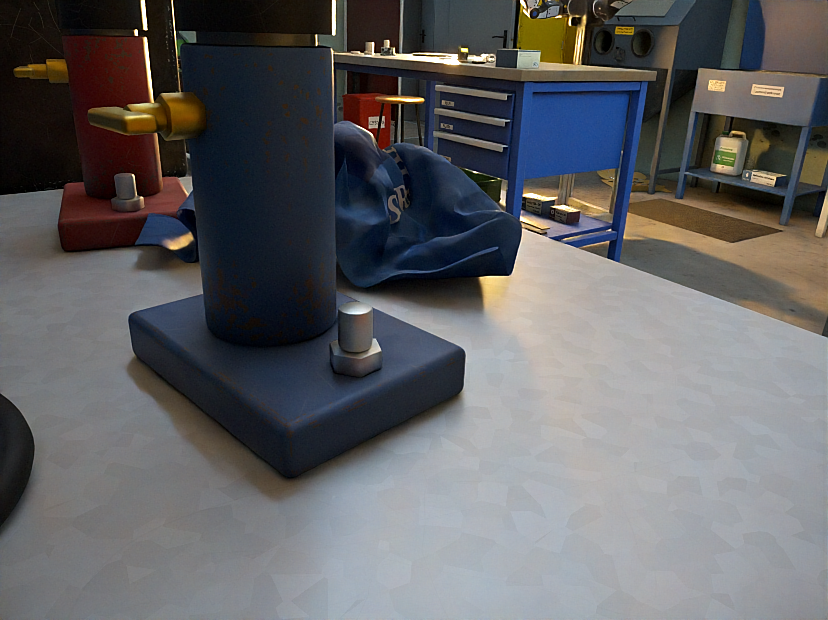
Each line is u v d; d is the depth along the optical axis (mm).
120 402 256
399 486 214
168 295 360
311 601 169
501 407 262
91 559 179
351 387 230
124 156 457
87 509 198
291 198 237
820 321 2569
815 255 3406
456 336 323
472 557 186
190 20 214
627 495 213
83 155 459
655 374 292
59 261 406
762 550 191
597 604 171
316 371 240
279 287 248
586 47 3263
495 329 332
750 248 3481
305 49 222
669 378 289
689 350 317
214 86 219
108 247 432
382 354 254
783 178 4117
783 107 3819
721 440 245
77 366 282
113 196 465
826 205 3679
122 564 178
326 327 270
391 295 371
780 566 185
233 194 233
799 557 189
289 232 241
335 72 3539
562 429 249
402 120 4170
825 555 189
